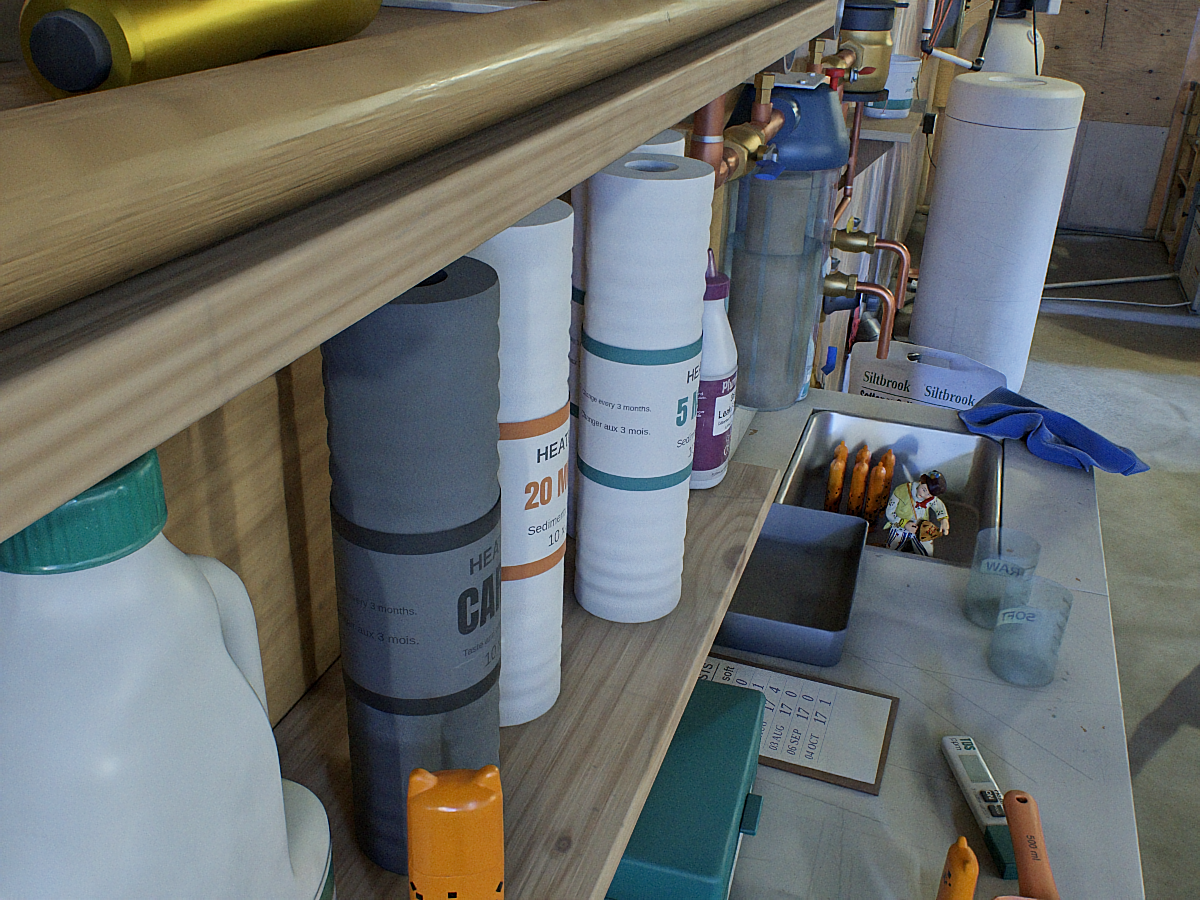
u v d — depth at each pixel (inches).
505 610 21.27
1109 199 243.01
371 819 18.82
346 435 15.78
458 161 9.57
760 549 55.84
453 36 9.55
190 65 11.37
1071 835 39.57
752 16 21.86
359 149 7.97
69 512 9.84
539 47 10.89
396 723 17.61
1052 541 57.84
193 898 10.83
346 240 7.65
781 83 44.28
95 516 9.97
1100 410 159.23
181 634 10.85
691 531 29.60
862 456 68.02
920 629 50.42
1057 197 149.43
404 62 8.65
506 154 10.02
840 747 42.97
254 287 6.74
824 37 49.85
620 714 22.93
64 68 10.29
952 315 155.72
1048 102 141.86
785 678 46.63
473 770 15.74
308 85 7.49
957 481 70.47
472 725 18.07
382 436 15.48
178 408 6.26
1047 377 169.64
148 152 6.00
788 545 56.28
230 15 11.96
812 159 44.70
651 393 23.31
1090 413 158.15
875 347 115.65
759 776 41.64
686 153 35.10
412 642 16.90
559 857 19.50
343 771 21.18
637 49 13.88
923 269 158.99
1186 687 103.07
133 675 10.34
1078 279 214.94
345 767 21.27
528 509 20.46
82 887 9.73
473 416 15.81
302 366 20.99
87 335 5.70
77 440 5.56
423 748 17.82
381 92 8.19
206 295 6.37
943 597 52.81
